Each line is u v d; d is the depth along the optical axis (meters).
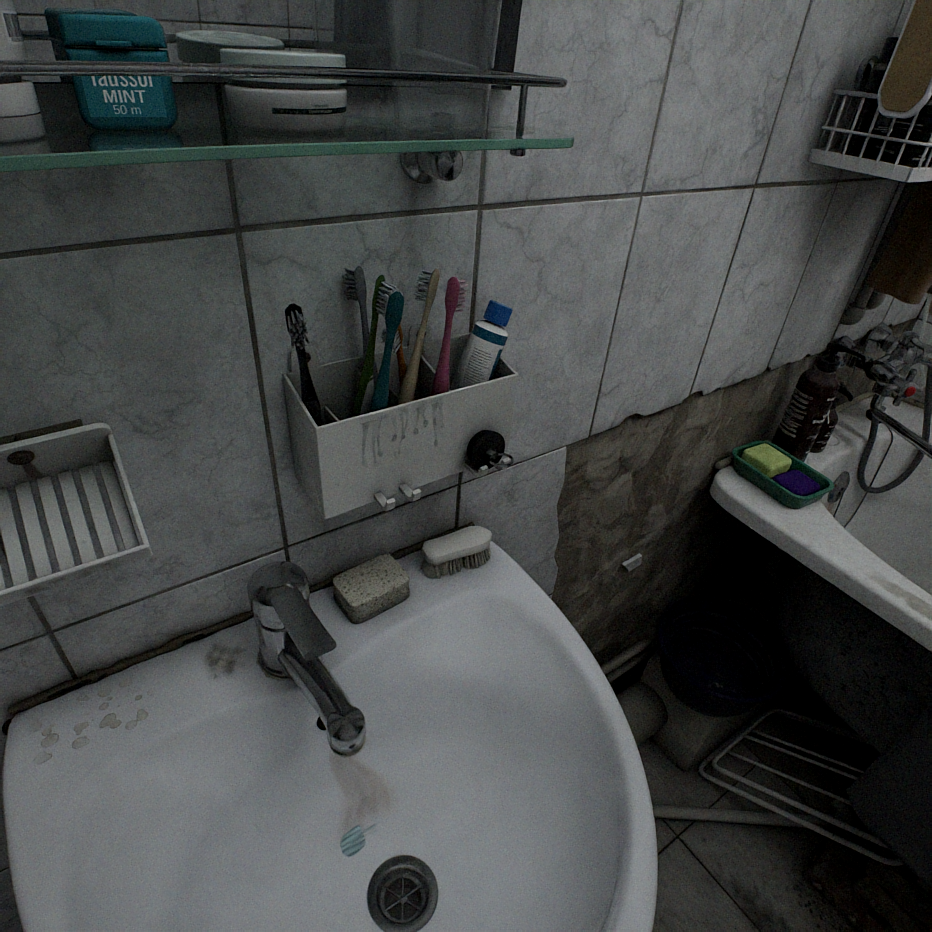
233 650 0.556
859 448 1.166
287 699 0.526
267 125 0.303
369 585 0.596
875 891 1.040
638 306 0.694
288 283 0.443
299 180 0.408
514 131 0.379
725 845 1.197
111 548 0.394
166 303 0.401
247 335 0.445
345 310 0.482
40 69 0.224
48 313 0.364
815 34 0.623
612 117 0.530
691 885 1.134
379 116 0.416
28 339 0.364
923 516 1.257
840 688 1.028
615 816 0.495
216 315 0.424
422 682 0.601
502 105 0.464
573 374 0.691
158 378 0.424
